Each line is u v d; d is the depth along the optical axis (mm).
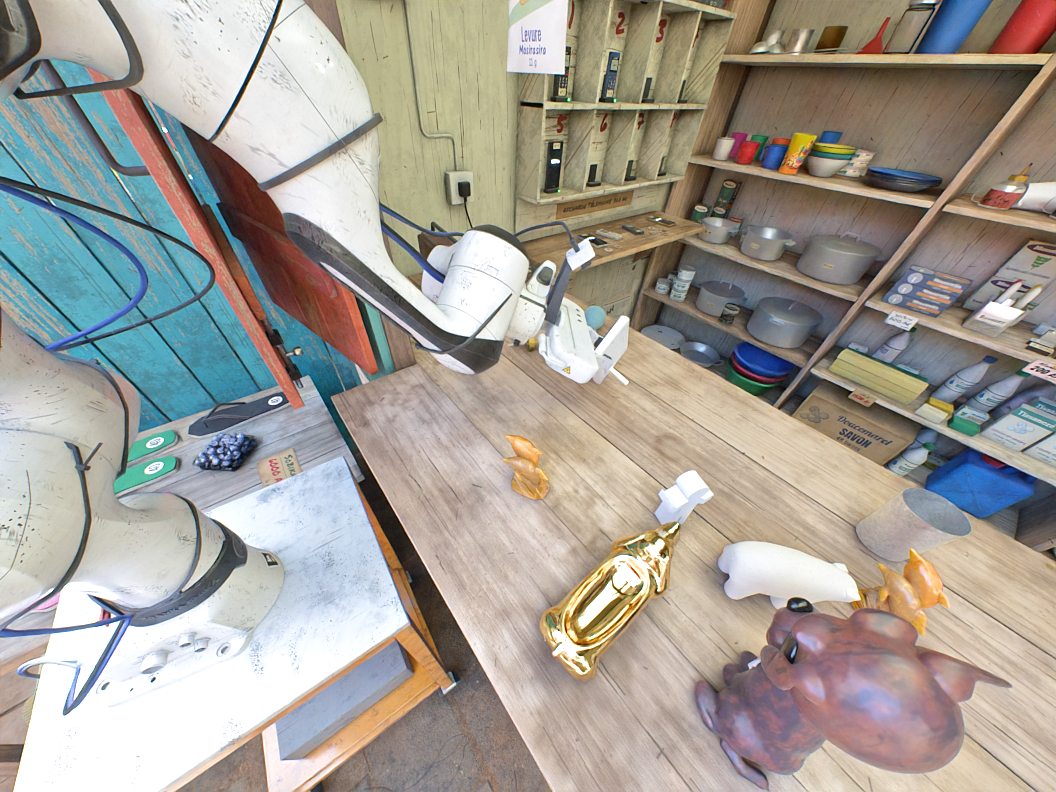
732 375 1939
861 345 1667
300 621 509
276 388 1134
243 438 932
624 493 556
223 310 1002
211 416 1013
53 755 403
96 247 789
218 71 190
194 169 814
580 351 503
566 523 514
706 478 585
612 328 580
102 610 398
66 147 693
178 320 952
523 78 1013
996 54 948
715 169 1838
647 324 2423
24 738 945
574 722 356
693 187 1825
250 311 514
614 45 1145
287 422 1029
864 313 1612
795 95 1498
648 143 1443
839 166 1322
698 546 497
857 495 572
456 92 951
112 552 315
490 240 388
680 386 760
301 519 622
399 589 1057
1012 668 407
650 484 571
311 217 255
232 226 754
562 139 1222
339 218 259
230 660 472
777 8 1437
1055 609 456
